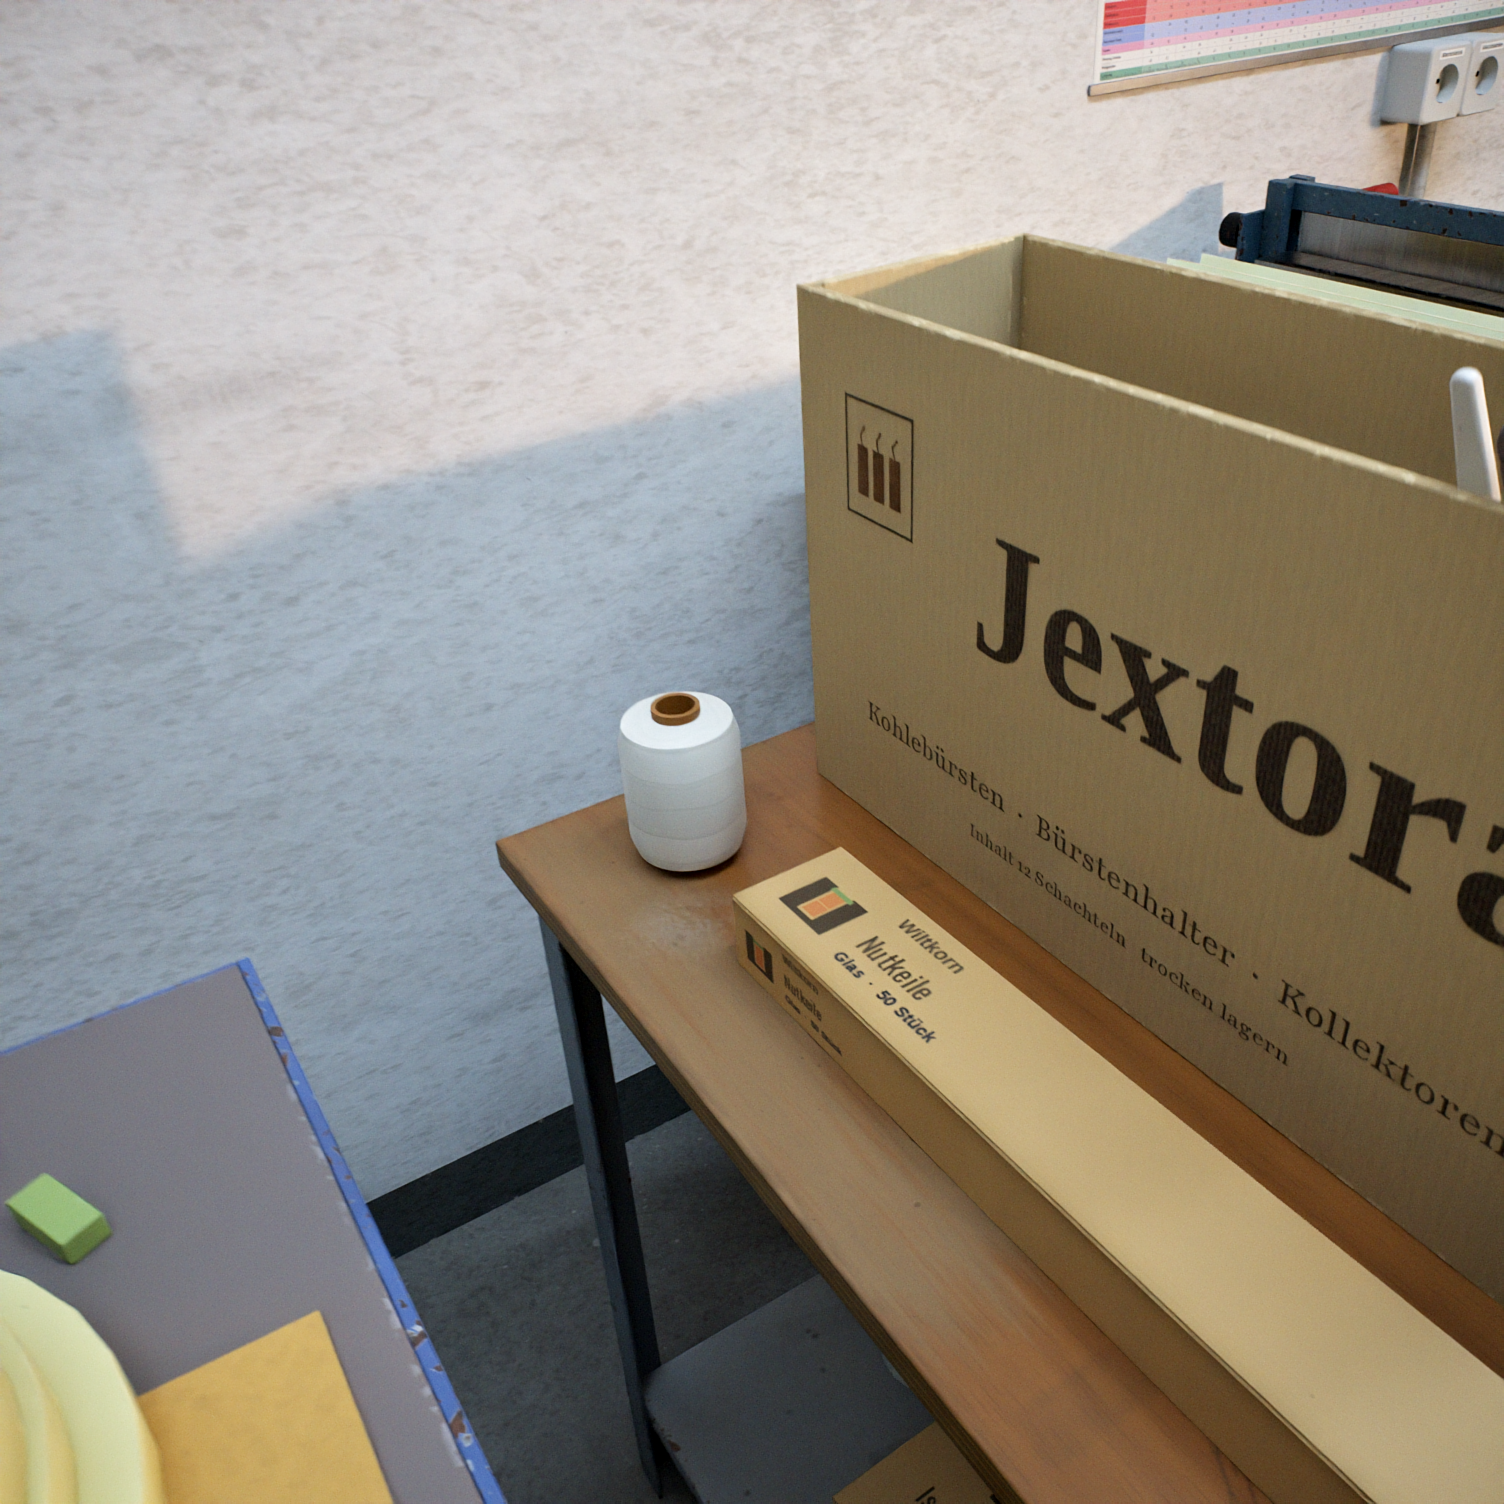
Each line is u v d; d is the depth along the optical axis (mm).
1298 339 683
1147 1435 536
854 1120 678
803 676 1449
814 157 1190
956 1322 582
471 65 1013
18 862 1101
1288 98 1444
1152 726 633
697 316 1198
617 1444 1321
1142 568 606
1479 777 495
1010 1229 611
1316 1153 638
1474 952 523
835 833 882
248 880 1215
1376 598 507
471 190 1053
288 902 1246
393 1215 1487
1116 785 671
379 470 1111
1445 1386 491
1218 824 619
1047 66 1272
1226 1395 511
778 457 1308
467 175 1046
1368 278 1287
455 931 1359
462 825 1306
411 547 1154
